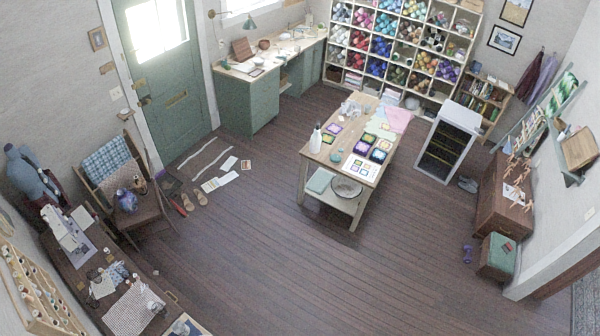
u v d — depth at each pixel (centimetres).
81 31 172.4
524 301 201.9
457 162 284.5
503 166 269.1
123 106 238.3
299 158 339.0
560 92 230.8
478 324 193.3
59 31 157.0
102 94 213.5
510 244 217.3
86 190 233.9
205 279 227.9
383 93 414.7
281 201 292.8
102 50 195.8
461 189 308.6
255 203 289.8
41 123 172.7
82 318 120.6
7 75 135.3
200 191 297.8
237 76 304.1
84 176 227.0
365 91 431.7
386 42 373.3
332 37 405.9
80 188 226.9
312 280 231.7
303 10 434.2
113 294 142.4
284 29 402.9
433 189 308.4
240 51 327.9
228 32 316.2
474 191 301.0
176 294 215.5
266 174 319.0
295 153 344.9
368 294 221.9
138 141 271.3
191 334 130.0
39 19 139.6
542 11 237.8
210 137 361.4
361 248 254.8
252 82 298.6
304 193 282.2
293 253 250.4
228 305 212.6
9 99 142.7
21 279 78.8
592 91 173.7
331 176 286.6
